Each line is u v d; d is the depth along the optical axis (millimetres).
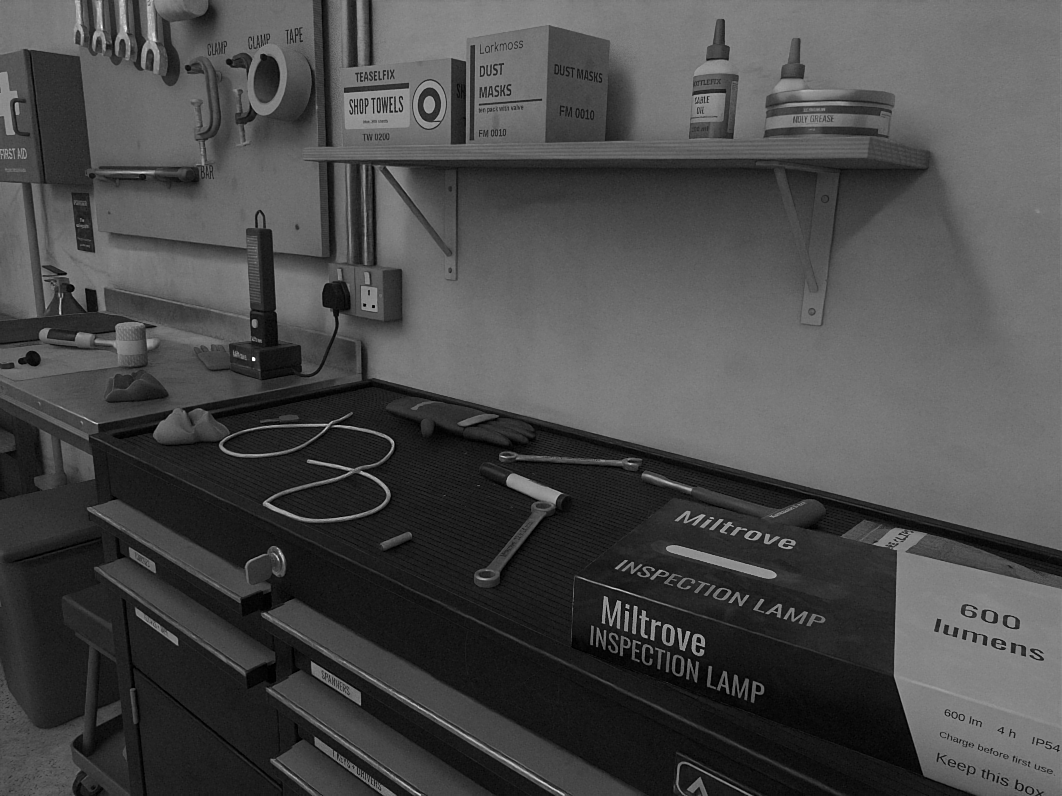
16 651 1708
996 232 777
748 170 924
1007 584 565
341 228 1409
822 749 476
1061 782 416
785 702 491
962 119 779
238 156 1513
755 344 956
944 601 538
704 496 846
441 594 628
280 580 766
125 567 986
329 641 694
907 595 545
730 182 940
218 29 1482
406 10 1220
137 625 1012
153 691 1017
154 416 1136
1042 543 799
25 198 2157
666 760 504
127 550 990
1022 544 755
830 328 896
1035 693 439
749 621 505
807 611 519
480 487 881
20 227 2344
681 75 955
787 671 486
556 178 1097
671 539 622
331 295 1349
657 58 971
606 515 814
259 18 1398
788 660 484
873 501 899
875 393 877
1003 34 746
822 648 476
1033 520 801
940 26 777
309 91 1325
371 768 667
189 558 840
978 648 482
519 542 729
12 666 1776
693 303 998
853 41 829
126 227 1850
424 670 657
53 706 1741
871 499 900
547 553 723
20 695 1789
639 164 902
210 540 843
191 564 827
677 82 960
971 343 808
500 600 637
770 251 924
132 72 1709
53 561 1665
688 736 486
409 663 666
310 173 1384
